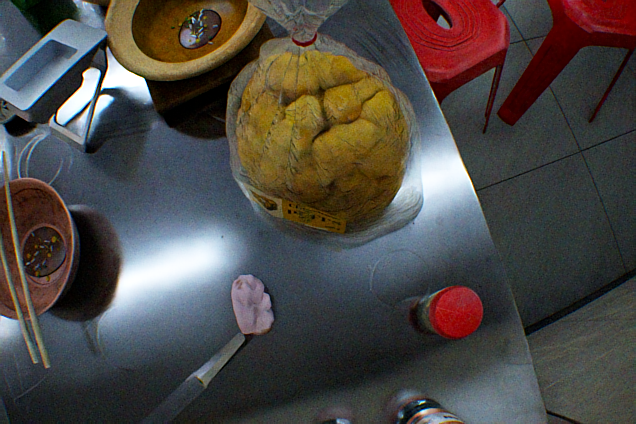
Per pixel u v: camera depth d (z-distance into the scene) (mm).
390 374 438
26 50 539
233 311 456
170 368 443
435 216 473
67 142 495
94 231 477
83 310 457
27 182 431
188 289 462
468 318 380
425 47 854
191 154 494
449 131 494
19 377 438
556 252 1203
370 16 530
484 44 856
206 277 464
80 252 472
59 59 443
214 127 501
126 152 497
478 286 456
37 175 494
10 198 421
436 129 495
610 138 1279
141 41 473
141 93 514
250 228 475
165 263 468
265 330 438
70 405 432
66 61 441
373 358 442
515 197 1242
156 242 473
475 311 382
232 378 440
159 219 479
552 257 1200
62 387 437
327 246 469
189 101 509
